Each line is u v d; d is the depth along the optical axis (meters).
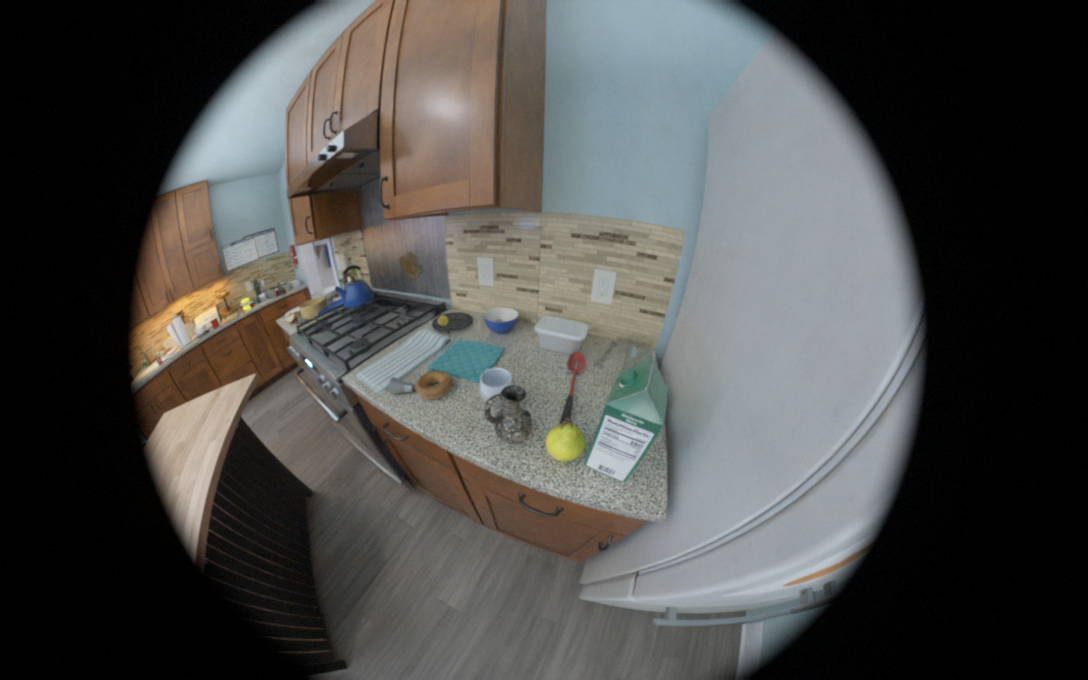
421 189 0.513
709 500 0.235
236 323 1.136
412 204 0.547
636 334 0.808
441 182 0.492
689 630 0.365
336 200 0.890
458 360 0.703
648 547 0.343
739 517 0.157
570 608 0.592
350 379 0.596
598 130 0.522
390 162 0.499
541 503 0.460
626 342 0.838
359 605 0.454
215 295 1.032
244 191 1.001
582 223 0.698
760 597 0.122
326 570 0.538
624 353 0.770
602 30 0.294
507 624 0.528
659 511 0.308
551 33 0.347
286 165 0.707
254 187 1.099
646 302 0.737
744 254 0.279
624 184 0.585
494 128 0.375
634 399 0.299
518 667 0.345
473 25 0.222
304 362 0.806
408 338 0.828
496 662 0.362
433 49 0.277
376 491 1.030
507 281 0.916
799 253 0.143
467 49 0.270
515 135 0.444
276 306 1.556
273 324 1.554
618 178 0.583
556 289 0.854
